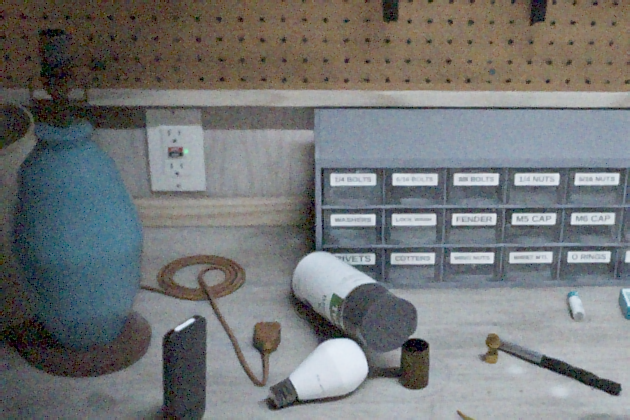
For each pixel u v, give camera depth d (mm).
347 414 1412
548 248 1720
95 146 1382
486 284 1656
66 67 1329
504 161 1572
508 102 1707
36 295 1406
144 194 1753
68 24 1604
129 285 1434
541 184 1592
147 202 1738
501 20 1656
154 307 1581
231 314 1576
